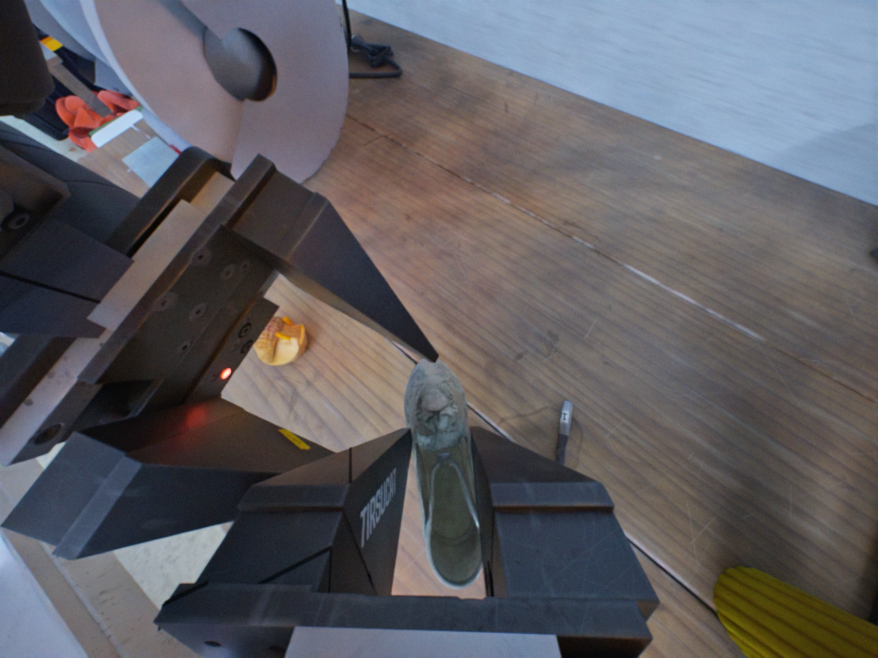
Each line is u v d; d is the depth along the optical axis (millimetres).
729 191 276
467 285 264
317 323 264
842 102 241
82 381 74
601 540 52
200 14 169
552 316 246
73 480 69
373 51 386
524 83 360
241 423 118
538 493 59
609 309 244
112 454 71
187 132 206
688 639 168
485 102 353
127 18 159
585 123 325
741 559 179
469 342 245
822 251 246
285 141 248
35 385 70
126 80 175
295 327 243
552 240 274
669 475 198
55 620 198
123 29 160
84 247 63
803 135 268
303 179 282
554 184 298
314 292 123
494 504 57
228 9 176
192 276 80
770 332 226
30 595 205
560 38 332
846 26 215
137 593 240
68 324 67
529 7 329
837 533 179
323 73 239
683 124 318
